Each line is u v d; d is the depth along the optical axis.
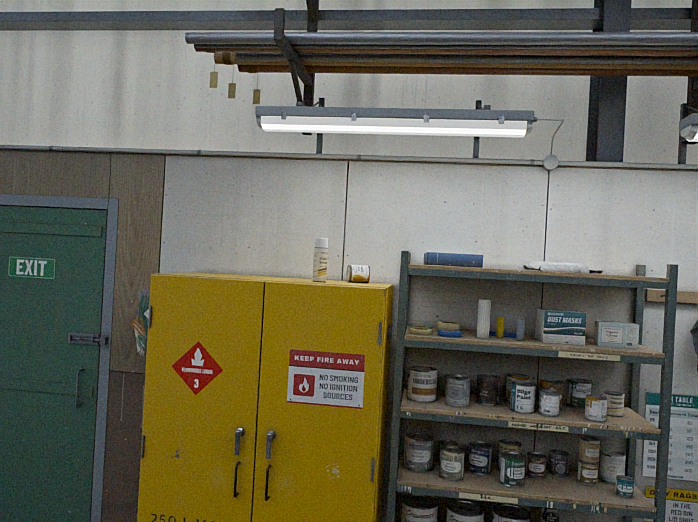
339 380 2.482
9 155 3.314
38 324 3.282
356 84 3.278
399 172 3.007
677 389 2.812
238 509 2.538
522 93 3.157
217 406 2.556
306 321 2.505
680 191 2.819
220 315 2.559
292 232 3.082
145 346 3.188
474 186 2.954
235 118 3.375
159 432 2.592
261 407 2.529
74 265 3.255
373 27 3.210
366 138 3.274
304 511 2.498
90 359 3.236
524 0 3.158
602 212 2.868
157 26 3.363
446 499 2.958
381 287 2.503
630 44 2.412
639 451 2.833
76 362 3.247
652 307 2.831
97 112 3.496
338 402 2.482
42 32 3.550
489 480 2.650
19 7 3.570
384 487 3.002
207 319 2.567
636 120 3.069
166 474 2.585
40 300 3.281
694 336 2.744
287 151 3.334
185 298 2.582
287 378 2.514
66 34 3.526
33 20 3.388
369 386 2.465
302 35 2.578
